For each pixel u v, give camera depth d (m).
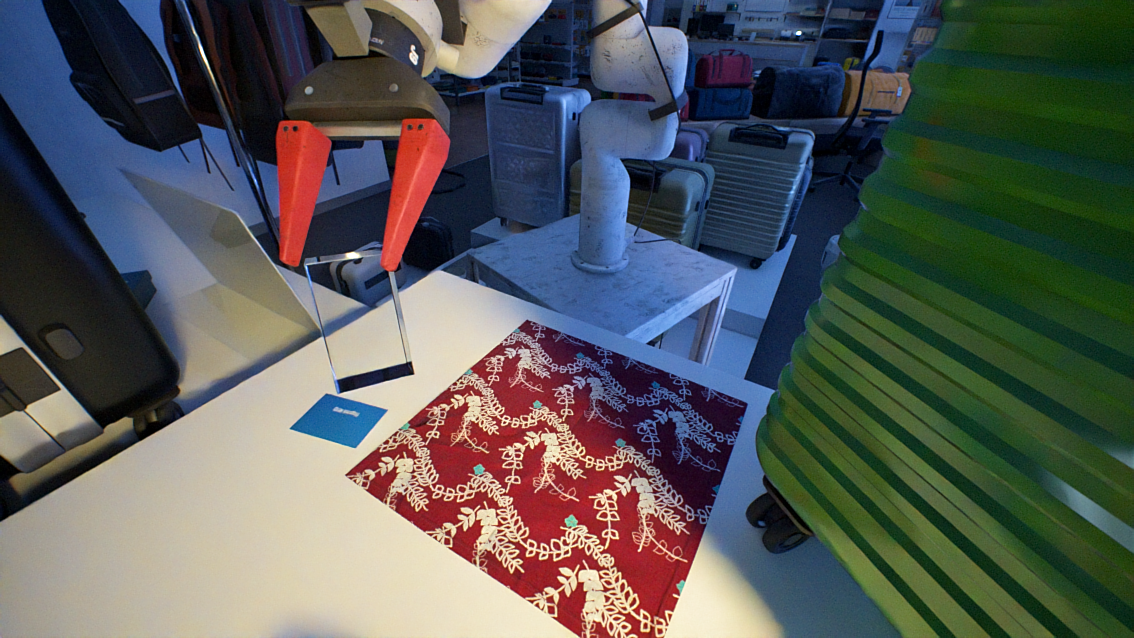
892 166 0.230
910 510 0.250
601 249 0.882
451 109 7.050
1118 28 0.151
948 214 0.206
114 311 0.461
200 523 0.408
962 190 0.202
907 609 0.264
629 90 0.723
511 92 2.143
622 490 0.445
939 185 0.211
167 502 0.424
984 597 0.226
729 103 3.963
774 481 0.355
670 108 0.706
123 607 0.350
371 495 0.435
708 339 1.017
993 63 0.182
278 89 1.174
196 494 0.431
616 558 0.390
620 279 0.880
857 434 0.279
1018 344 0.190
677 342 1.942
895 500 0.258
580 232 0.897
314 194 0.308
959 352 0.214
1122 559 0.172
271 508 0.421
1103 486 0.177
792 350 0.320
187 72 1.454
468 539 0.401
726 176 2.099
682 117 3.916
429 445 0.485
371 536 0.402
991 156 0.186
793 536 0.380
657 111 0.716
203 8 1.308
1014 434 0.201
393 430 0.502
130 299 0.477
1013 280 0.191
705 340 1.025
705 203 1.626
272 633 0.338
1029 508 0.201
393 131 0.299
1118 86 0.151
